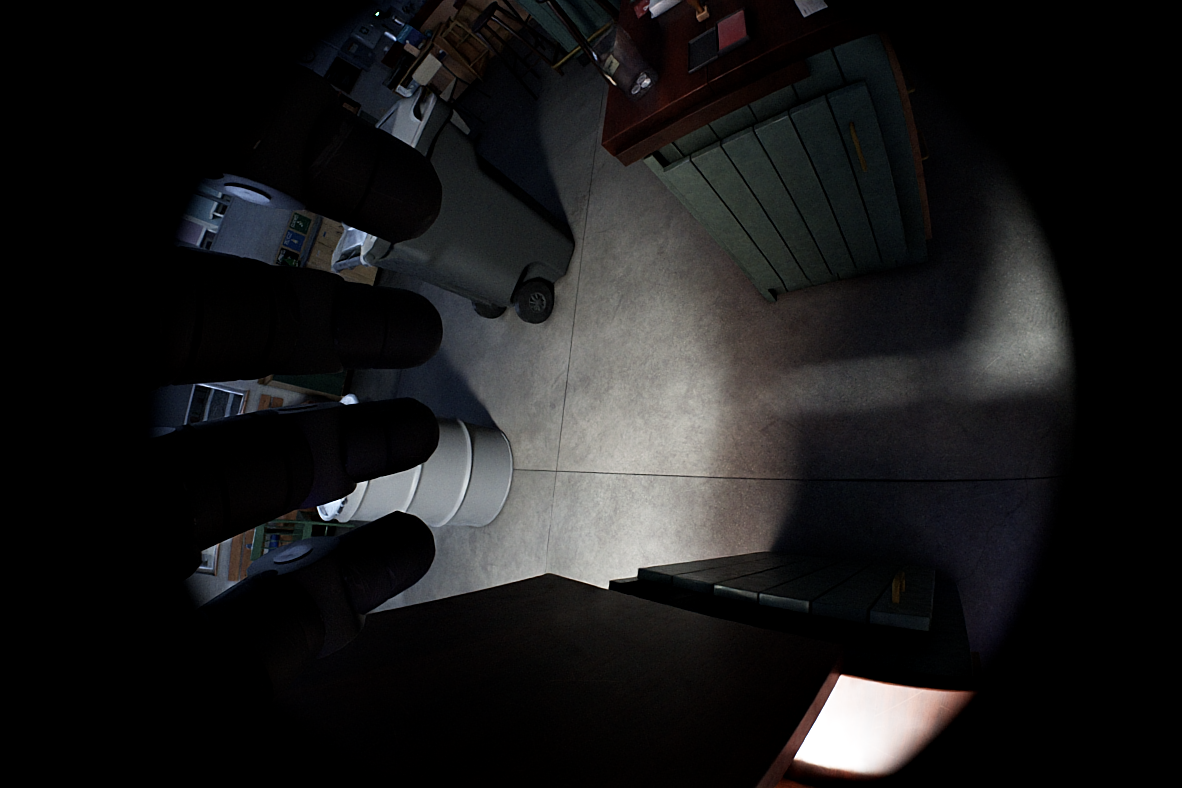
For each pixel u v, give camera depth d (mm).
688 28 837
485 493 2226
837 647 393
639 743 258
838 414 1304
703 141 900
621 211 2270
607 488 1864
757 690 323
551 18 2642
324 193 68
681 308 1831
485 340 2920
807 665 360
